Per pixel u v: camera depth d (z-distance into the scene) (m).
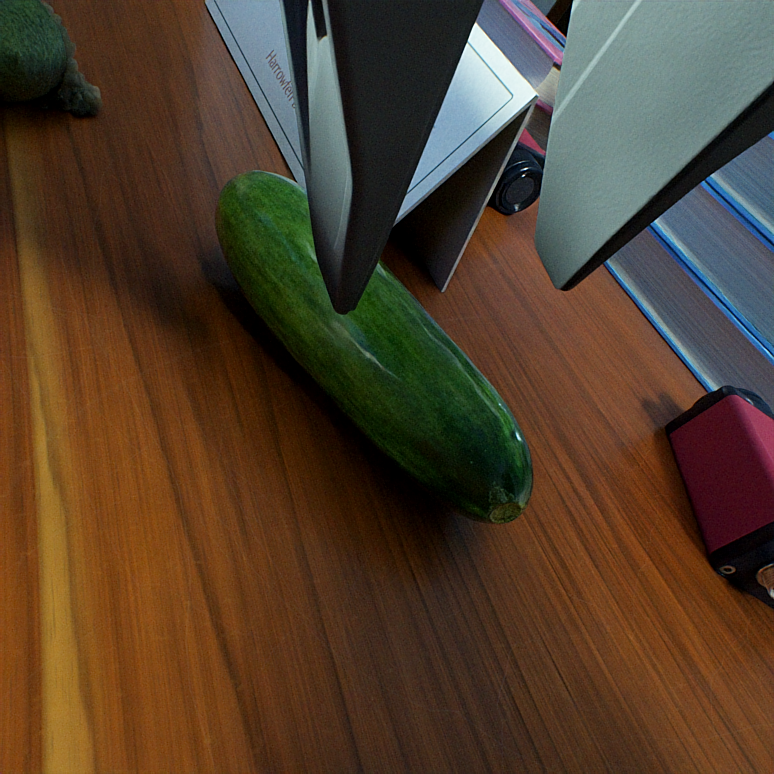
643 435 0.233
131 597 0.090
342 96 0.059
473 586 0.130
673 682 0.147
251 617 0.098
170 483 0.106
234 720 0.087
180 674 0.087
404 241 0.228
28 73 0.138
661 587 0.171
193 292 0.141
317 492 0.123
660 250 0.343
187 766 0.081
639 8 0.093
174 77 0.206
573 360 0.244
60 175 0.142
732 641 0.173
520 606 0.135
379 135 0.064
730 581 0.195
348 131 0.063
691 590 0.179
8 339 0.107
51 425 0.101
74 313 0.118
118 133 0.167
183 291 0.140
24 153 0.140
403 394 0.123
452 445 0.122
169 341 0.127
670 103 0.090
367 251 0.082
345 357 0.126
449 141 0.176
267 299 0.132
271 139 0.219
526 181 0.307
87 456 0.101
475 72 0.177
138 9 0.224
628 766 0.123
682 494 0.218
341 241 0.082
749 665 0.170
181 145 0.181
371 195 0.072
